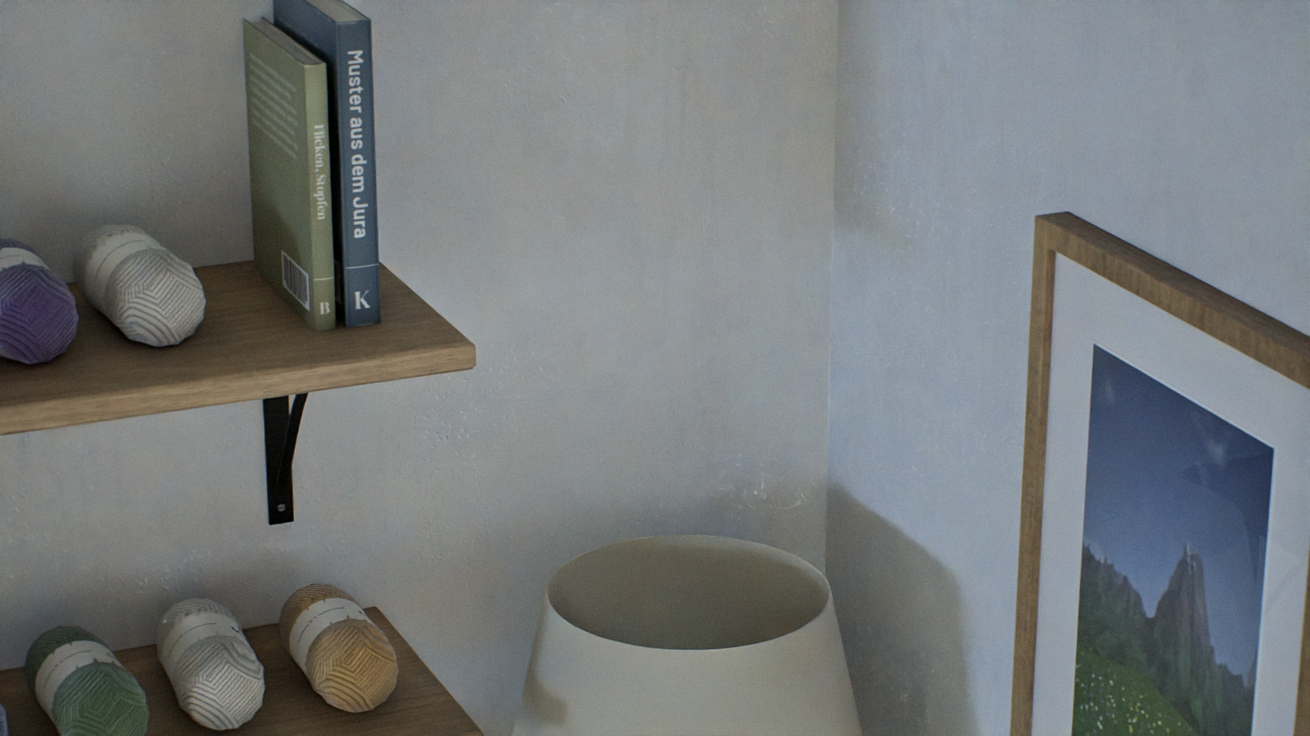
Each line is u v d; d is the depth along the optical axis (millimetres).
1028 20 2349
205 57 2428
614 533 2732
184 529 2557
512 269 2603
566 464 2688
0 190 2395
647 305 2669
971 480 2544
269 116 2363
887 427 2676
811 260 2723
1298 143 2041
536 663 2532
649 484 2730
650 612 2697
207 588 2584
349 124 2284
